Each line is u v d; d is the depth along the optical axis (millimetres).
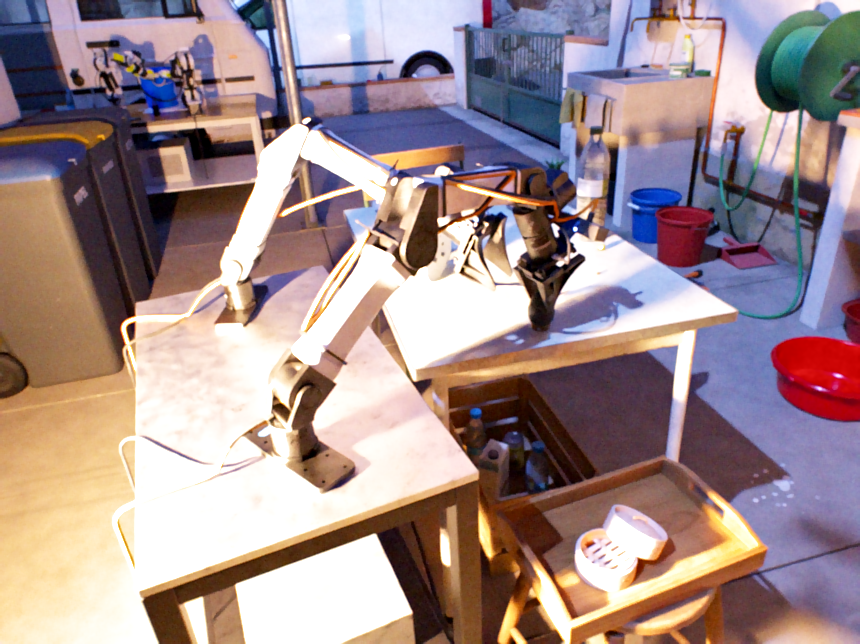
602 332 1170
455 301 1323
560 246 1124
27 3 6927
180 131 5310
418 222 873
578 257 1117
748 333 2604
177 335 1296
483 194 964
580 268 1446
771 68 2619
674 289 1320
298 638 1101
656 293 1308
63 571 1666
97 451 2121
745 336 2583
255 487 871
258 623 1132
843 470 1853
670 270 1410
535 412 1918
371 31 8543
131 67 4164
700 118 3629
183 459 925
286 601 1171
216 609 1280
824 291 2520
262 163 1185
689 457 1939
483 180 954
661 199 3661
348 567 1234
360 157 1149
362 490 854
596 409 2187
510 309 1276
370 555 1258
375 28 8531
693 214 3318
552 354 1146
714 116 3603
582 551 1080
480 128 6989
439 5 8502
